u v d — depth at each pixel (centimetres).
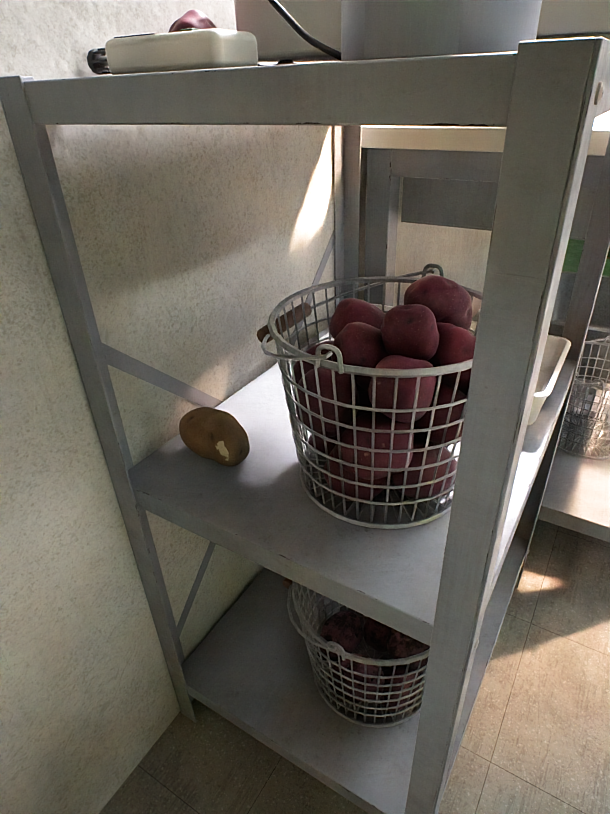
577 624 108.0
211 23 51.3
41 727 67.2
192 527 61.8
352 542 56.2
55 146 49.9
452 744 57.6
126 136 56.2
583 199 88.0
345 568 53.2
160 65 44.3
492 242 29.0
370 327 55.9
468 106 26.8
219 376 80.7
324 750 78.3
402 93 28.1
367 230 105.6
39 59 46.6
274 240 84.0
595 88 24.3
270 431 74.6
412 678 80.0
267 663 90.5
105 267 58.2
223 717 94.5
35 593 61.2
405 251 132.9
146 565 73.0
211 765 87.8
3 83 43.3
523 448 69.2
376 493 59.3
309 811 81.7
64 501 61.5
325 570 53.1
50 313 53.9
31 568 59.8
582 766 85.7
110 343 61.4
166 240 64.8
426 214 103.0
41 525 59.5
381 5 30.5
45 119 43.1
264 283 84.6
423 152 93.0
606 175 75.4
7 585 57.7
